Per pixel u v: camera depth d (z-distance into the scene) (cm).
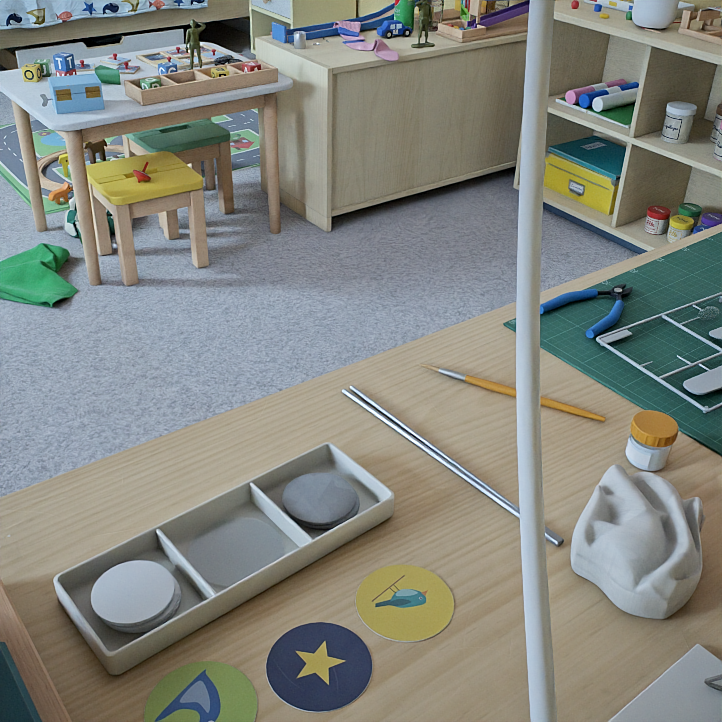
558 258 269.4
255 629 59.2
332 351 223.2
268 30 421.3
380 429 77.6
